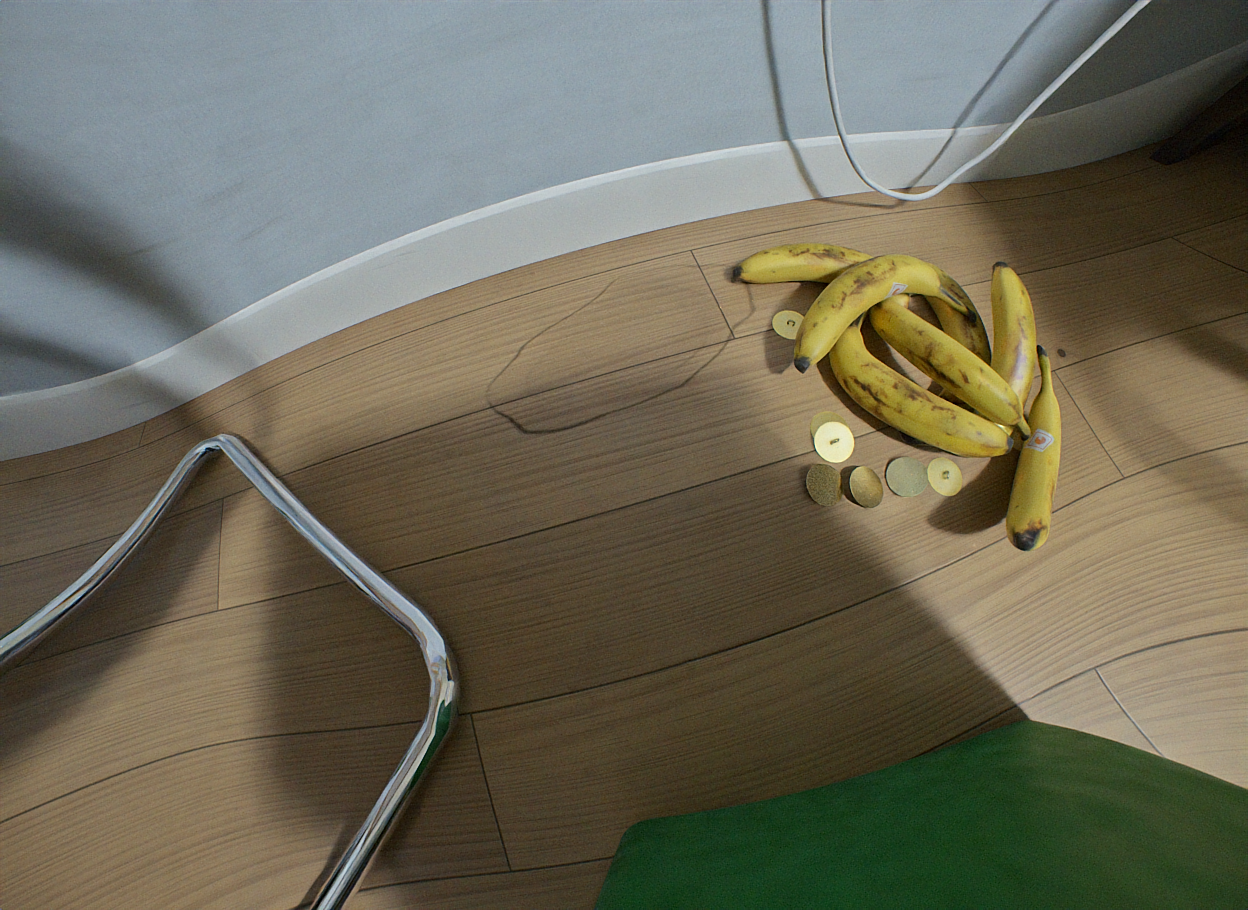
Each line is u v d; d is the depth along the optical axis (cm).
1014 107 40.7
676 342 42.2
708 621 32.2
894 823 17.3
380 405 42.8
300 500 39.4
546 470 38.2
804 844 17.8
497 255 46.0
